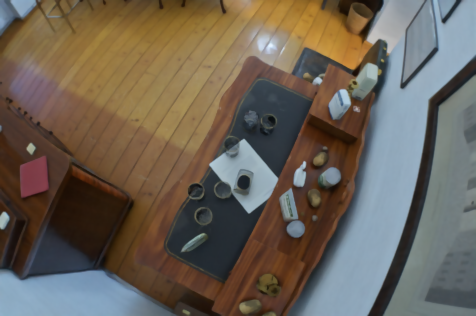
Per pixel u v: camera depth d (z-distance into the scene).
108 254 1.892
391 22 2.063
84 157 2.117
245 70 1.474
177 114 2.228
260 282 0.971
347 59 2.429
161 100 2.267
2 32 2.613
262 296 0.969
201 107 2.247
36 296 0.857
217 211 1.253
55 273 1.220
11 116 1.084
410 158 0.742
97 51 2.450
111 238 1.758
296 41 2.475
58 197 1.014
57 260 1.186
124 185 2.053
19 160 1.014
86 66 2.396
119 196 1.677
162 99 2.270
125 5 2.658
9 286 0.752
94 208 1.414
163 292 1.822
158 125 2.199
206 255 1.195
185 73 2.347
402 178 0.747
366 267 0.707
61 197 1.070
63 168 1.006
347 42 2.500
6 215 0.822
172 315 1.696
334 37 2.512
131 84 2.318
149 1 2.663
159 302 1.736
